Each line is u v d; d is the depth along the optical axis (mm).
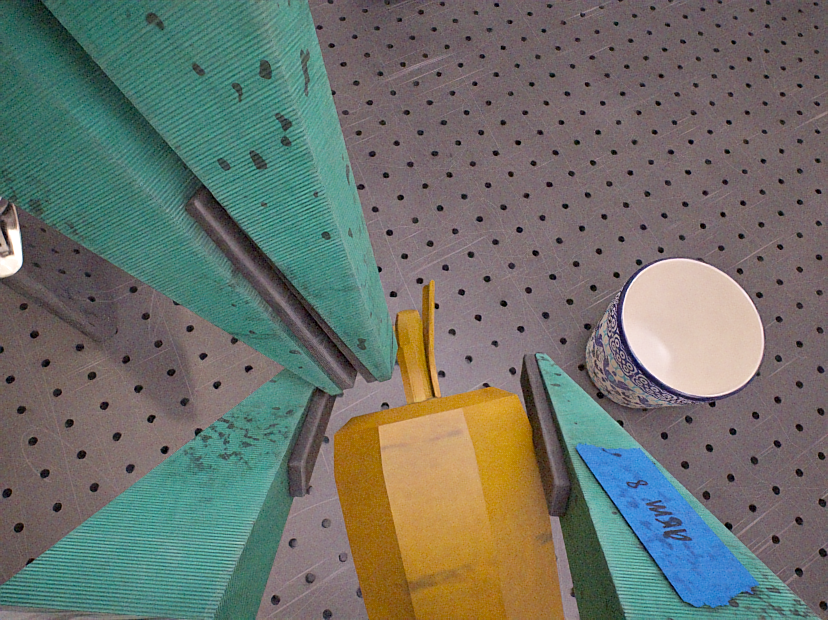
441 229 476
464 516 75
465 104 524
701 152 528
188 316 431
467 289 458
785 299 480
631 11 585
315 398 81
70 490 382
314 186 54
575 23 572
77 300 366
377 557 79
